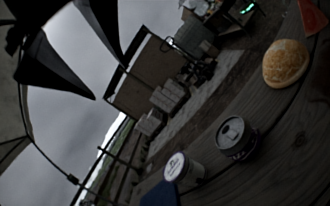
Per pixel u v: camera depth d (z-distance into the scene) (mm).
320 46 51
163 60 3227
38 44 52
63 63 83
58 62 73
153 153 2674
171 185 248
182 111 2734
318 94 59
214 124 279
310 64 81
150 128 3329
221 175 163
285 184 58
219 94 1716
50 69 54
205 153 241
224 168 169
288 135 93
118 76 3985
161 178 323
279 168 81
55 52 78
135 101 3749
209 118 1600
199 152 262
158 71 3351
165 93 2917
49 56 61
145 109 3821
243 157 134
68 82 71
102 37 84
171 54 3148
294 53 98
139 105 3788
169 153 2003
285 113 114
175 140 2134
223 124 177
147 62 3281
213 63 2486
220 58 2444
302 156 57
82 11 73
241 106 224
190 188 201
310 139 55
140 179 2285
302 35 97
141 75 3431
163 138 2740
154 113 3364
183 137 1940
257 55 1239
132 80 3507
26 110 661
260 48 1222
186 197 188
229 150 134
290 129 94
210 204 133
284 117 113
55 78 59
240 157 136
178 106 2935
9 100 441
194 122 1928
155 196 264
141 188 382
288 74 114
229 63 1920
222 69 2066
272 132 123
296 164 60
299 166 54
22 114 634
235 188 121
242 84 1306
